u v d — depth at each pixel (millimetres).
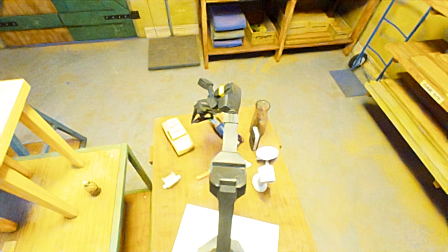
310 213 1630
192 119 849
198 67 2569
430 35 1888
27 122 695
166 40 2765
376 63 2459
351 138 2026
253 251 823
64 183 928
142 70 2521
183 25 2847
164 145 1100
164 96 2291
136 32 2832
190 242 837
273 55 2725
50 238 806
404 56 1555
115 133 2013
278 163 1053
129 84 2385
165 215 906
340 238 1536
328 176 1804
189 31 2910
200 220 884
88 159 995
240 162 619
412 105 1674
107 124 2070
